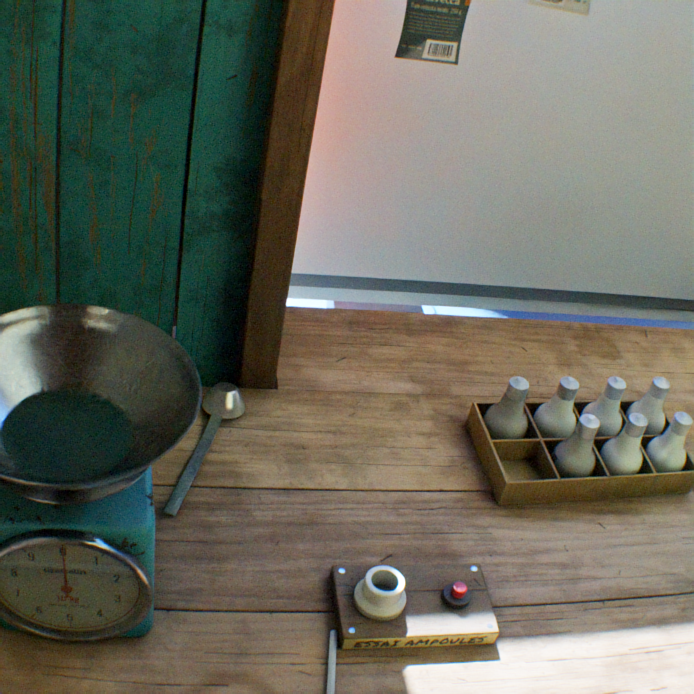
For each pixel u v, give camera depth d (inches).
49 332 34.96
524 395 46.65
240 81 41.17
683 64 57.33
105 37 38.90
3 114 40.34
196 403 32.09
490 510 45.04
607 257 66.35
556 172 61.45
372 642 37.15
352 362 52.59
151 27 38.96
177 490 42.49
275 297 46.29
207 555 40.16
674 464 46.96
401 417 49.51
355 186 60.25
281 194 42.82
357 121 57.41
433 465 46.97
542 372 54.65
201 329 49.33
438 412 50.30
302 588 39.57
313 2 37.33
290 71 39.15
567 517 45.38
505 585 41.33
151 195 44.12
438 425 49.46
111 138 41.98
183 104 41.48
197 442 45.62
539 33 55.06
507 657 38.05
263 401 48.81
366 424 48.65
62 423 33.30
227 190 44.52
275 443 46.47
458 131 58.71
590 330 59.06
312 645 37.22
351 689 35.75
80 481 31.10
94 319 35.38
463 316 57.95
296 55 38.73
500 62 56.04
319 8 37.53
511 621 39.67
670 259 67.21
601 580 42.29
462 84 56.69
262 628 37.51
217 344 50.06
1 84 39.42
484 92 57.21
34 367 34.43
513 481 44.58
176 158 43.11
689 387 55.85
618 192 63.02
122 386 34.75
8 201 43.13
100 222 44.61
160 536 40.54
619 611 40.84
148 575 33.25
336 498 44.17
